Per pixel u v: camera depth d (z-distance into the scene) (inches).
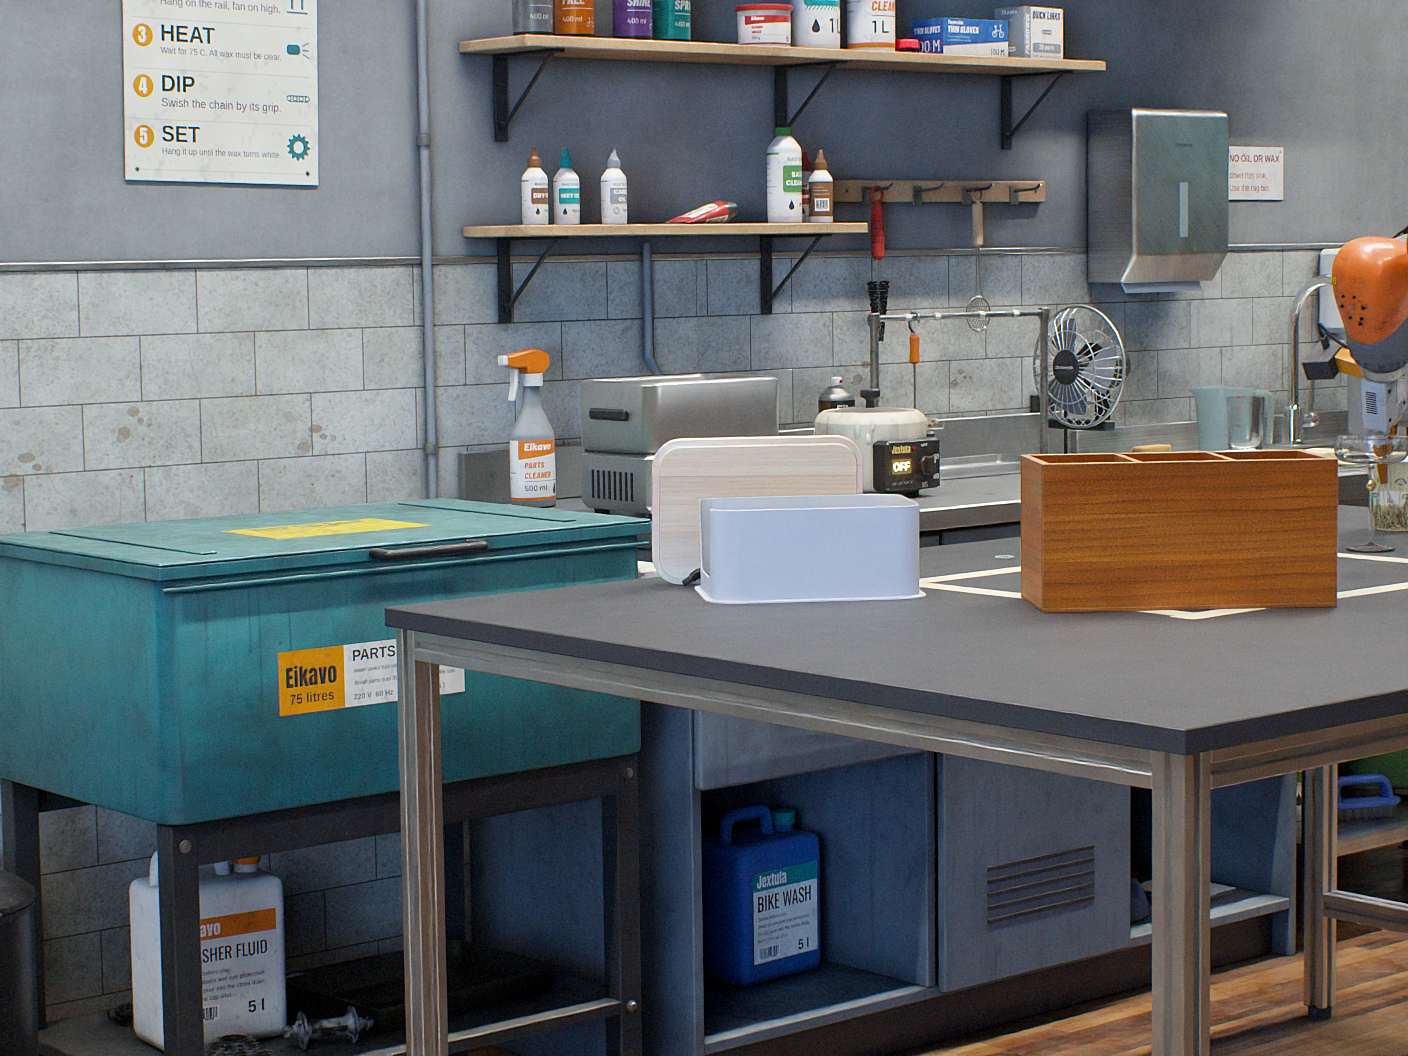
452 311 183.97
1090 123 220.84
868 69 205.73
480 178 184.88
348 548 150.89
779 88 200.46
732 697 122.60
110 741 149.47
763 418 177.64
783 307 202.38
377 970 170.63
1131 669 117.00
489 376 186.20
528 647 132.30
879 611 136.74
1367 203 245.11
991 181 214.46
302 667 149.77
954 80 212.08
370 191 179.49
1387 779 217.87
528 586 159.04
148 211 169.49
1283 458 141.17
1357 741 110.44
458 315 184.29
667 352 195.77
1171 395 229.99
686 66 195.40
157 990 155.83
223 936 156.67
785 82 200.79
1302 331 240.29
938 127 211.32
